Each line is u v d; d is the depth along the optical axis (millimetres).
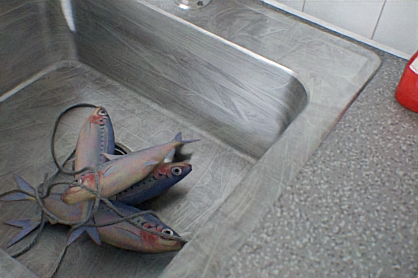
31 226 645
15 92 815
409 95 566
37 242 636
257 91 664
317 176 509
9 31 767
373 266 445
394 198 495
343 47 651
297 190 496
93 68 856
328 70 619
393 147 541
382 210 485
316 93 590
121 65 807
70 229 589
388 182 508
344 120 565
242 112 702
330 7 666
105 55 817
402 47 640
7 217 659
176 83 752
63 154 733
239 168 731
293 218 473
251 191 489
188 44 693
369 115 572
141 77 793
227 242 448
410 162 528
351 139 546
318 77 610
